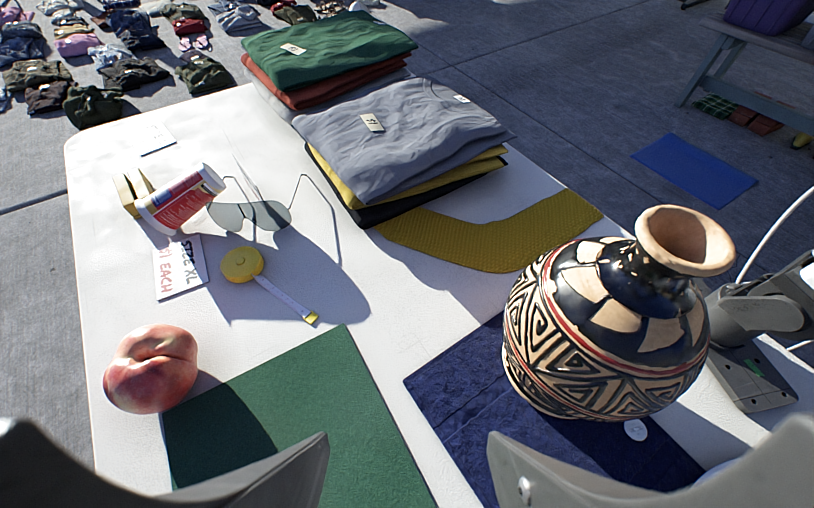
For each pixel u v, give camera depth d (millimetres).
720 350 423
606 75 2352
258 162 660
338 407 395
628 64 2446
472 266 513
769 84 2279
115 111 2000
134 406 345
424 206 590
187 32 2718
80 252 532
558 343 275
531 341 297
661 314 242
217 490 67
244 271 493
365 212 541
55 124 2010
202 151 680
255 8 3075
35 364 1171
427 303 479
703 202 1628
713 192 1665
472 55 2530
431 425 383
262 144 694
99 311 472
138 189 570
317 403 398
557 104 2136
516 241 539
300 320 464
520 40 2683
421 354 436
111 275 507
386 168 513
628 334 247
